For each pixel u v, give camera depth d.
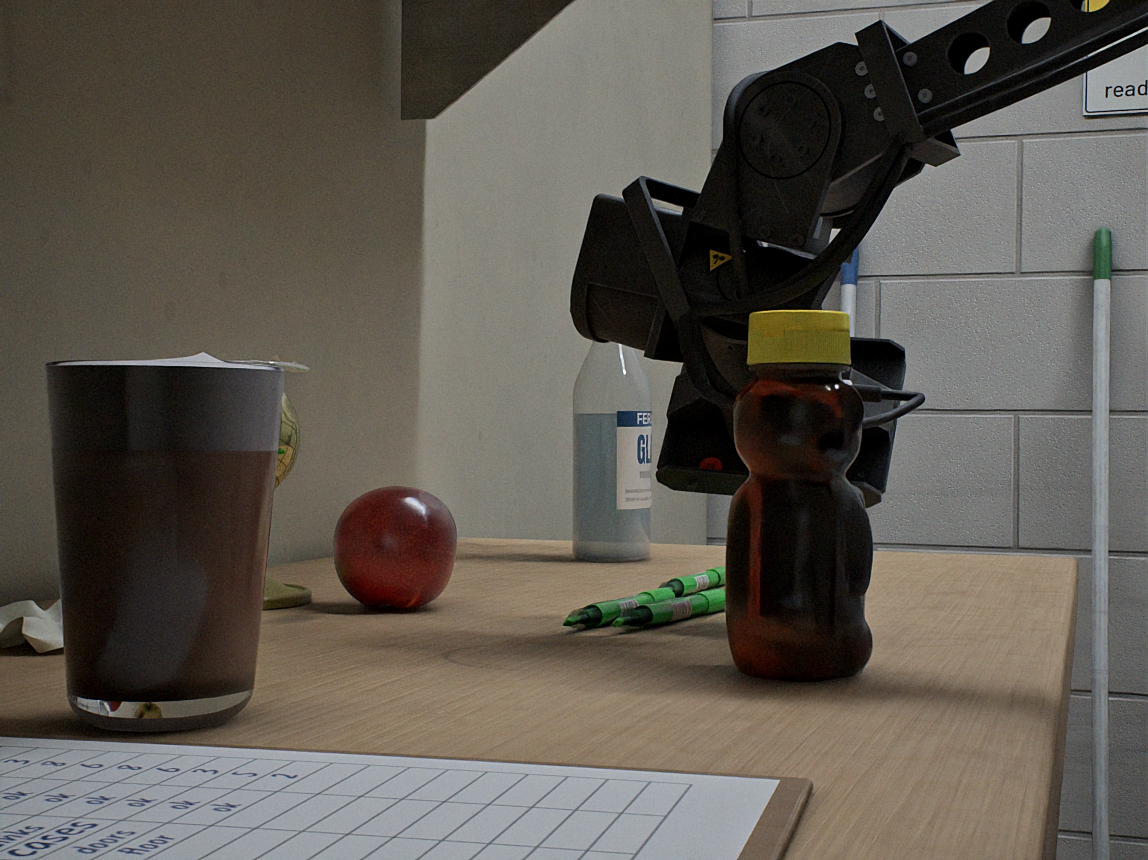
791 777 0.444
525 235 1.738
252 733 0.522
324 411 1.285
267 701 0.583
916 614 0.898
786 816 0.398
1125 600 2.388
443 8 1.388
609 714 0.563
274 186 1.206
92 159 0.989
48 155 0.949
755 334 0.656
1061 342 2.420
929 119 0.696
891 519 2.488
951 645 0.765
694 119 2.470
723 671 0.669
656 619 0.815
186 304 1.090
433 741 0.510
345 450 1.322
